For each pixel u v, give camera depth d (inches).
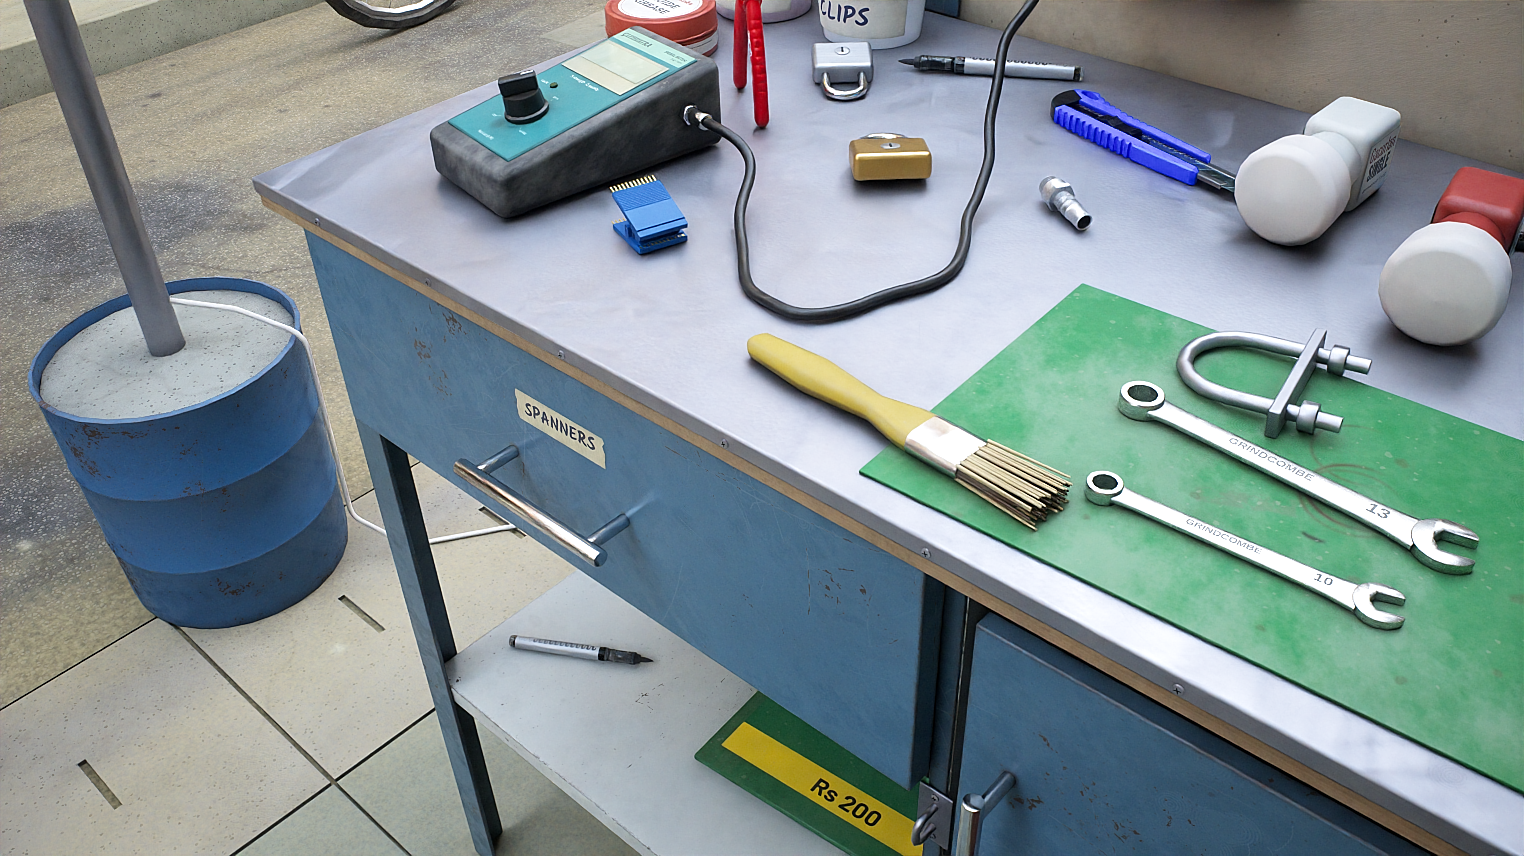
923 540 21.73
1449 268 24.62
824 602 25.06
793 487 23.68
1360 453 23.05
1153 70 38.07
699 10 38.75
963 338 26.54
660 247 29.80
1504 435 23.35
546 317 27.63
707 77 32.76
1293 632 19.60
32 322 86.83
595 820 53.52
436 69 121.58
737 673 28.80
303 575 63.81
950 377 25.43
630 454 27.44
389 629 62.70
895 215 30.90
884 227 30.43
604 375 26.19
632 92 32.01
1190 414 23.70
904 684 24.53
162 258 93.48
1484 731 17.94
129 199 54.50
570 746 42.92
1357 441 23.33
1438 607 19.92
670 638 46.78
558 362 27.36
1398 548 21.03
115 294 89.51
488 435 31.70
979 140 34.17
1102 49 38.90
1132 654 19.56
